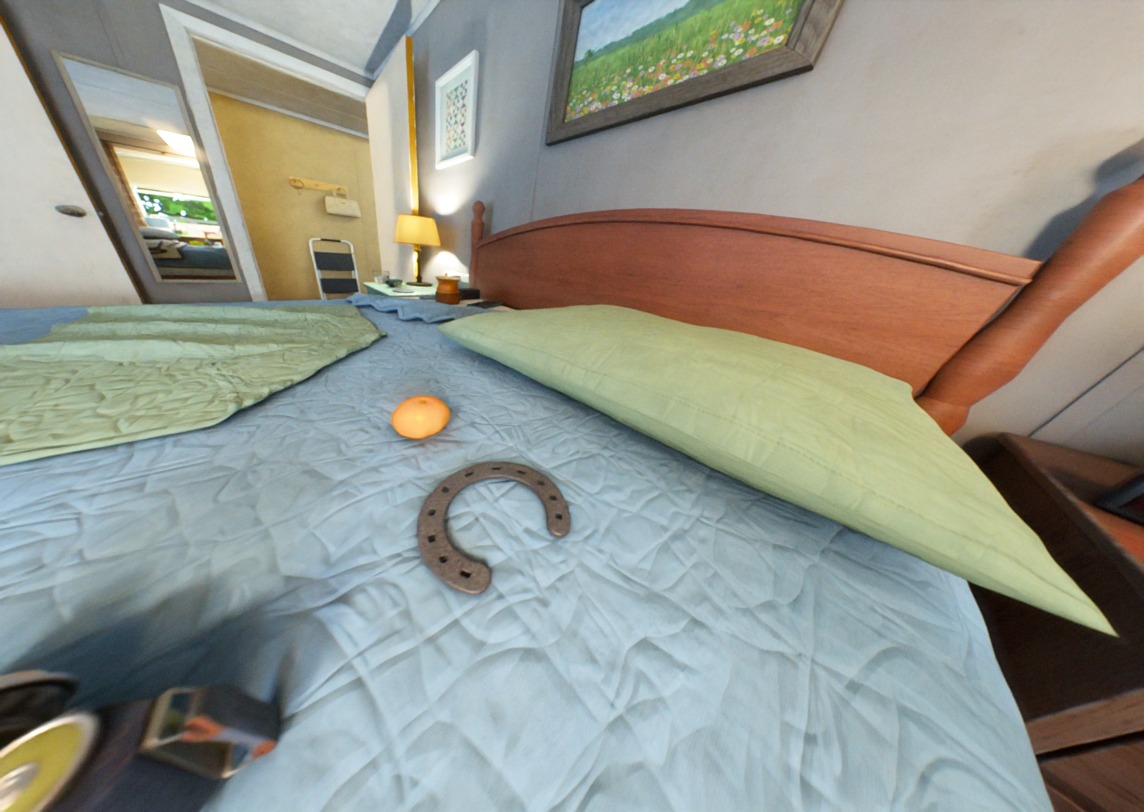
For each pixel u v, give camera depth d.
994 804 0.118
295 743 0.116
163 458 0.254
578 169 0.890
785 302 0.551
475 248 1.281
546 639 0.154
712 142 0.631
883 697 0.144
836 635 0.167
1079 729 0.221
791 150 0.545
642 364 0.321
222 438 0.285
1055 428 0.409
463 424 0.337
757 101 0.565
